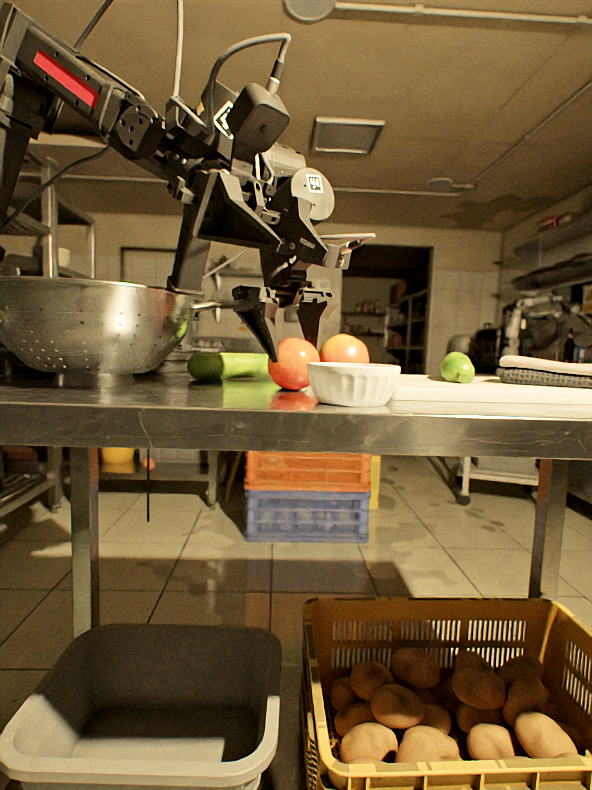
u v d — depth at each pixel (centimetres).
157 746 74.9
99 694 81.8
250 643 83.1
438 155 299.4
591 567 192.0
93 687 80.9
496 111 243.0
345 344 61.1
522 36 185.3
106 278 462.7
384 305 798.6
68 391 49.4
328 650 88.4
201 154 46.1
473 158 302.1
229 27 186.0
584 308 341.5
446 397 52.5
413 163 313.4
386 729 72.6
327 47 196.2
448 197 379.1
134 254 461.4
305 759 72.9
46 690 68.0
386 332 795.7
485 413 43.0
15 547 192.1
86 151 312.2
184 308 56.3
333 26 183.3
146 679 82.9
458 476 305.4
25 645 130.8
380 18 178.0
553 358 298.1
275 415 40.7
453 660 90.2
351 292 794.1
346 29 184.8
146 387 56.9
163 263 463.1
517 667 81.0
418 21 178.9
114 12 179.7
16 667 121.9
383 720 72.9
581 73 208.1
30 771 55.1
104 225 457.4
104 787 57.8
